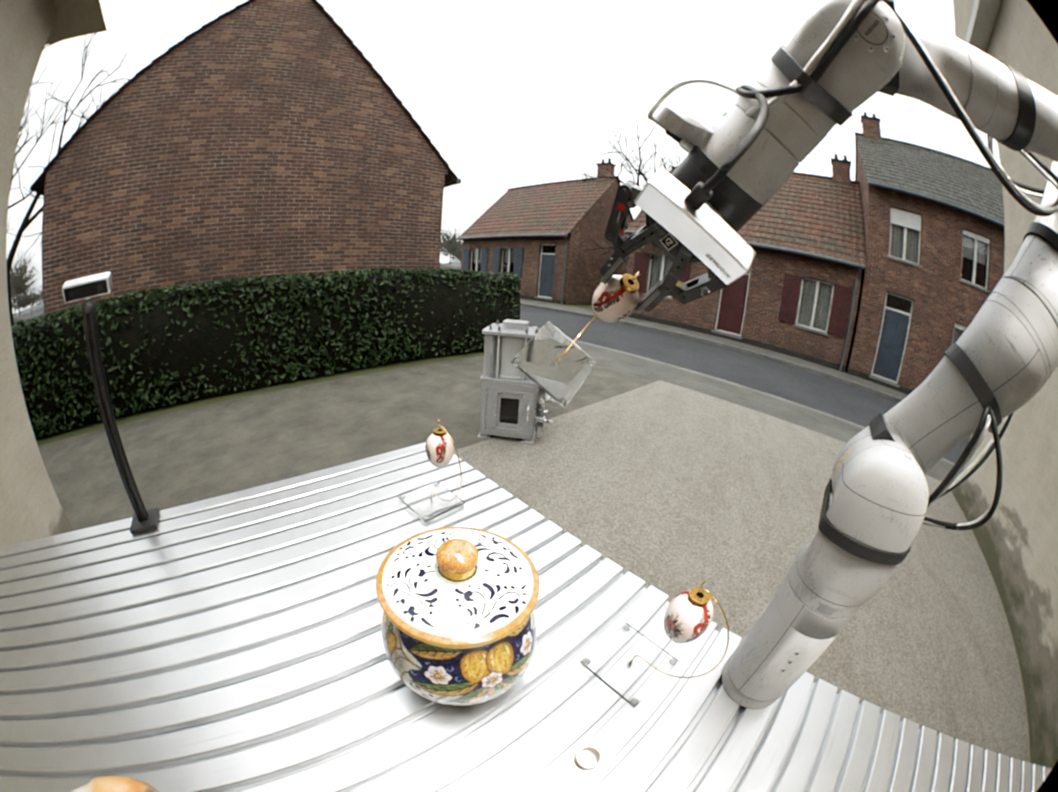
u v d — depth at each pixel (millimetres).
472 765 239
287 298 3589
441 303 4994
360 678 318
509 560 322
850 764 142
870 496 184
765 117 142
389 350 4669
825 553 218
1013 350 83
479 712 299
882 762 118
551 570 516
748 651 287
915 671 636
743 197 212
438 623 250
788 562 1549
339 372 4336
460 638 241
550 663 363
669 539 1822
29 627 146
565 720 291
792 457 2786
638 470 2547
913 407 191
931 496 161
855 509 195
